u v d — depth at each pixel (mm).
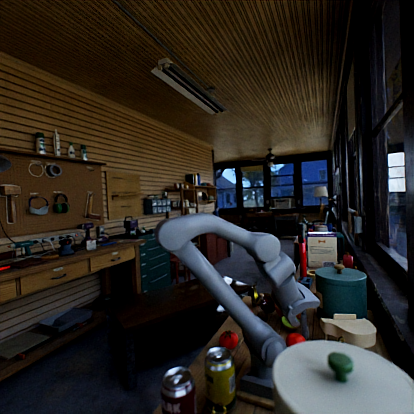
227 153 7185
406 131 743
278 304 723
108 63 2332
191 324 2295
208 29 1931
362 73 1588
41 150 2289
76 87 2727
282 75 2715
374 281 1073
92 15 1735
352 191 2550
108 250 2300
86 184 2785
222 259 5404
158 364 2000
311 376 364
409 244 753
